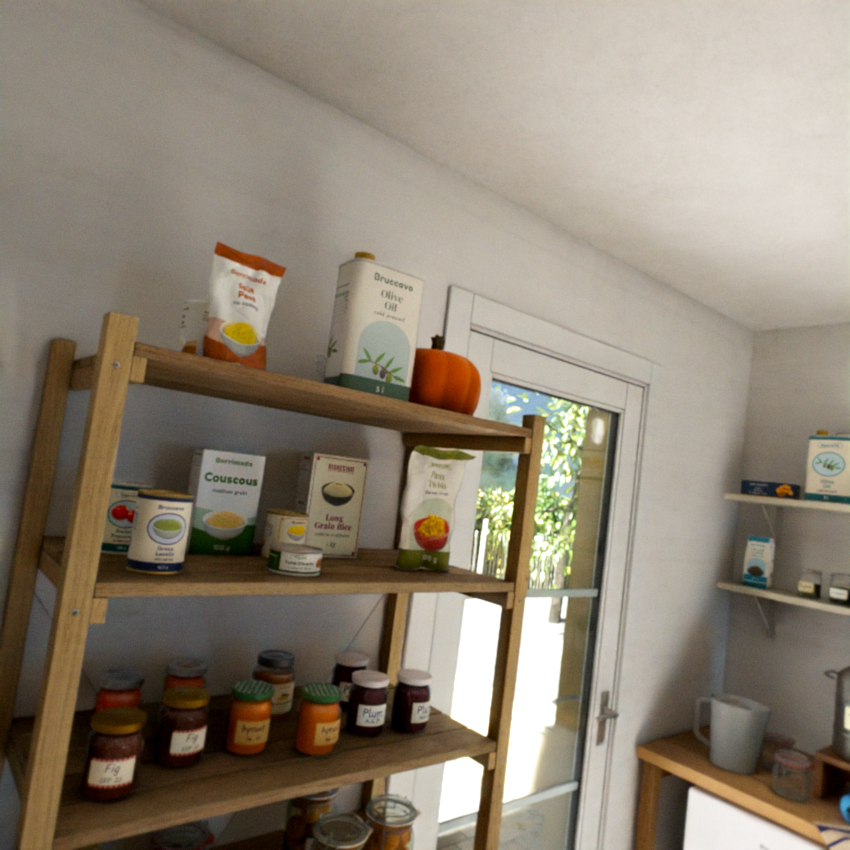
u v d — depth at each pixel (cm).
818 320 249.1
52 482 107.6
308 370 141.7
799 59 111.6
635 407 220.1
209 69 126.8
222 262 98.6
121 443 117.9
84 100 113.2
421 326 161.2
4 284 106.3
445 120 144.2
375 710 117.5
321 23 117.8
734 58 113.3
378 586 105.3
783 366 262.5
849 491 224.9
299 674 141.6
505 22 111.7
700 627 250.2
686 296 239.5
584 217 184.7
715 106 127.2
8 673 104.2
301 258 140.1
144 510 88.8
